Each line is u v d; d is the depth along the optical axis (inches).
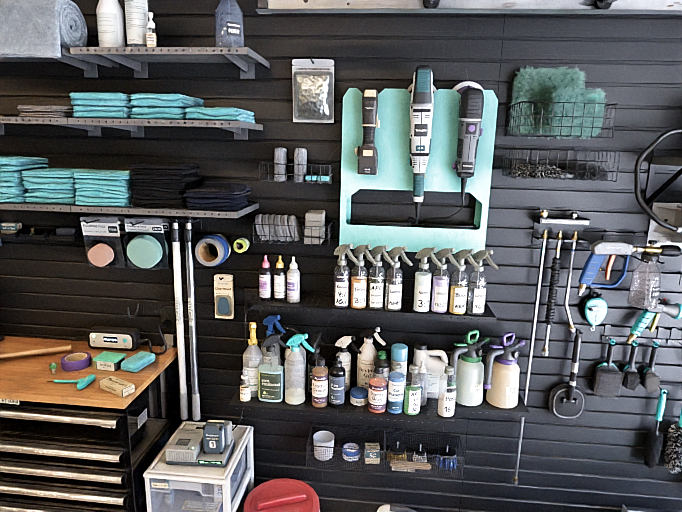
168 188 67.39
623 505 80.56
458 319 70.86
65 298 84.32
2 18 62.45
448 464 77.16
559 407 78.13
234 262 79.84
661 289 74.55
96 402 65.73
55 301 84.64
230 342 83.02
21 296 85.09
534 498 83.77
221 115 64.07
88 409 67.86
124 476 69.71
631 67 67.84
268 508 76.47
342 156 71.56
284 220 73.23
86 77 76.21
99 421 66.82
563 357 78.41
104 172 68.48
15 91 77.25
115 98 64.69
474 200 73.90
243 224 78.29
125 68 74.77
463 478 84.27
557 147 71.61
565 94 64.31
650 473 80.68
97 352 80.48
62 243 82.73
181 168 66.44
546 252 74.52
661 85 68.45
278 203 76.99
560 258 74.51
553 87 67.93
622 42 67.27
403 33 69.81
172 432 82.77
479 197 70.89
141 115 65.44
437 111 68.90
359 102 69.67
